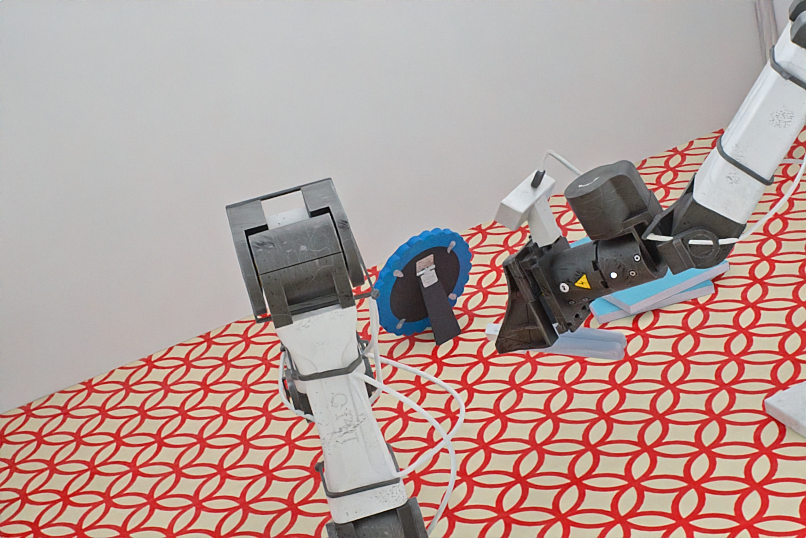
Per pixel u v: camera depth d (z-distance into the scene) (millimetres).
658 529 1362
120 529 1580
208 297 1970
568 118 2108
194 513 1575
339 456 1173
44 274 1869
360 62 1951
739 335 1650
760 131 1309
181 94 1867
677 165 2132
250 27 1876
